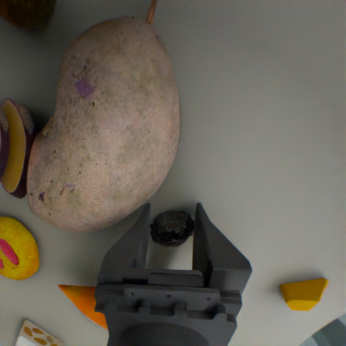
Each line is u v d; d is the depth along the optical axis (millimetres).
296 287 187
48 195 144
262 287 202
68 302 287
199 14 140
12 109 171
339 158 150
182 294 120
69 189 132
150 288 122
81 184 127
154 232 179
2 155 174
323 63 138
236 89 144
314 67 139
